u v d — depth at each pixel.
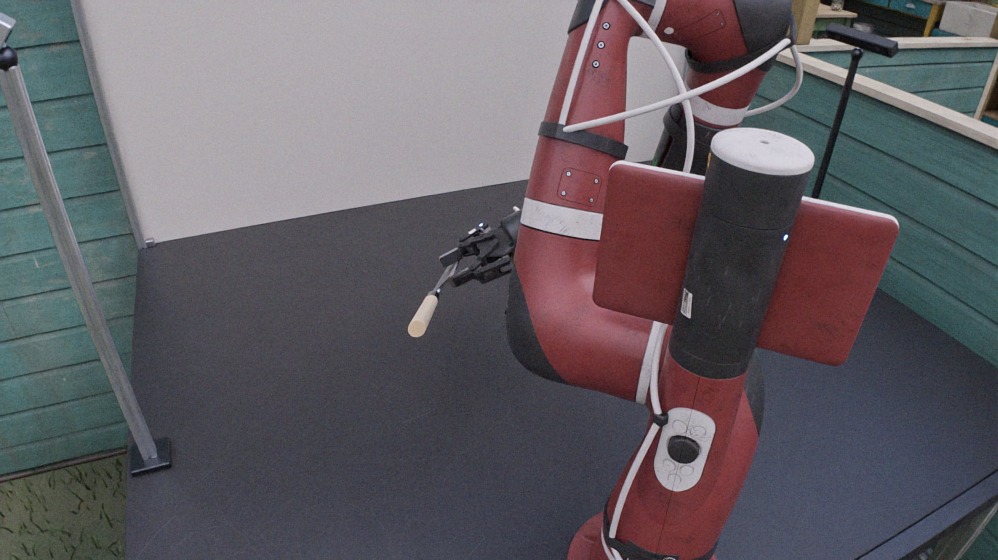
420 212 1.673
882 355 1.237
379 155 1.636
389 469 0.967
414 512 0.903
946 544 1.324
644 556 0.706
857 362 1.217
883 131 1.517
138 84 1.306
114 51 1.252
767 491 0.952
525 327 0.727
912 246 1.505
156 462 0.936
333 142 1.566
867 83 1.544
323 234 1.560
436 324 1.276
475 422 1.057
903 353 1.244
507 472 0.972
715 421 0.610
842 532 0.888
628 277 0.627
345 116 1.544
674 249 0.592
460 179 1.775
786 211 0.491
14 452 1.688
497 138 1.757
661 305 0.629
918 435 1.053
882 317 1.348
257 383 1.112
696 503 0.666
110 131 1.311
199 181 1.472
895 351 1.249
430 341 1.230
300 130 1.514
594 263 0.725
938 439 1.045
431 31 1.523
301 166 1.562
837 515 0.914
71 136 1.357
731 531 0.891
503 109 1.718
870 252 0.524
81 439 1.761
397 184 1.701
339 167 1.606
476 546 0.861
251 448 0.987
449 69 1.594
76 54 1.278
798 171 0.472
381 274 1.420
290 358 1.172
